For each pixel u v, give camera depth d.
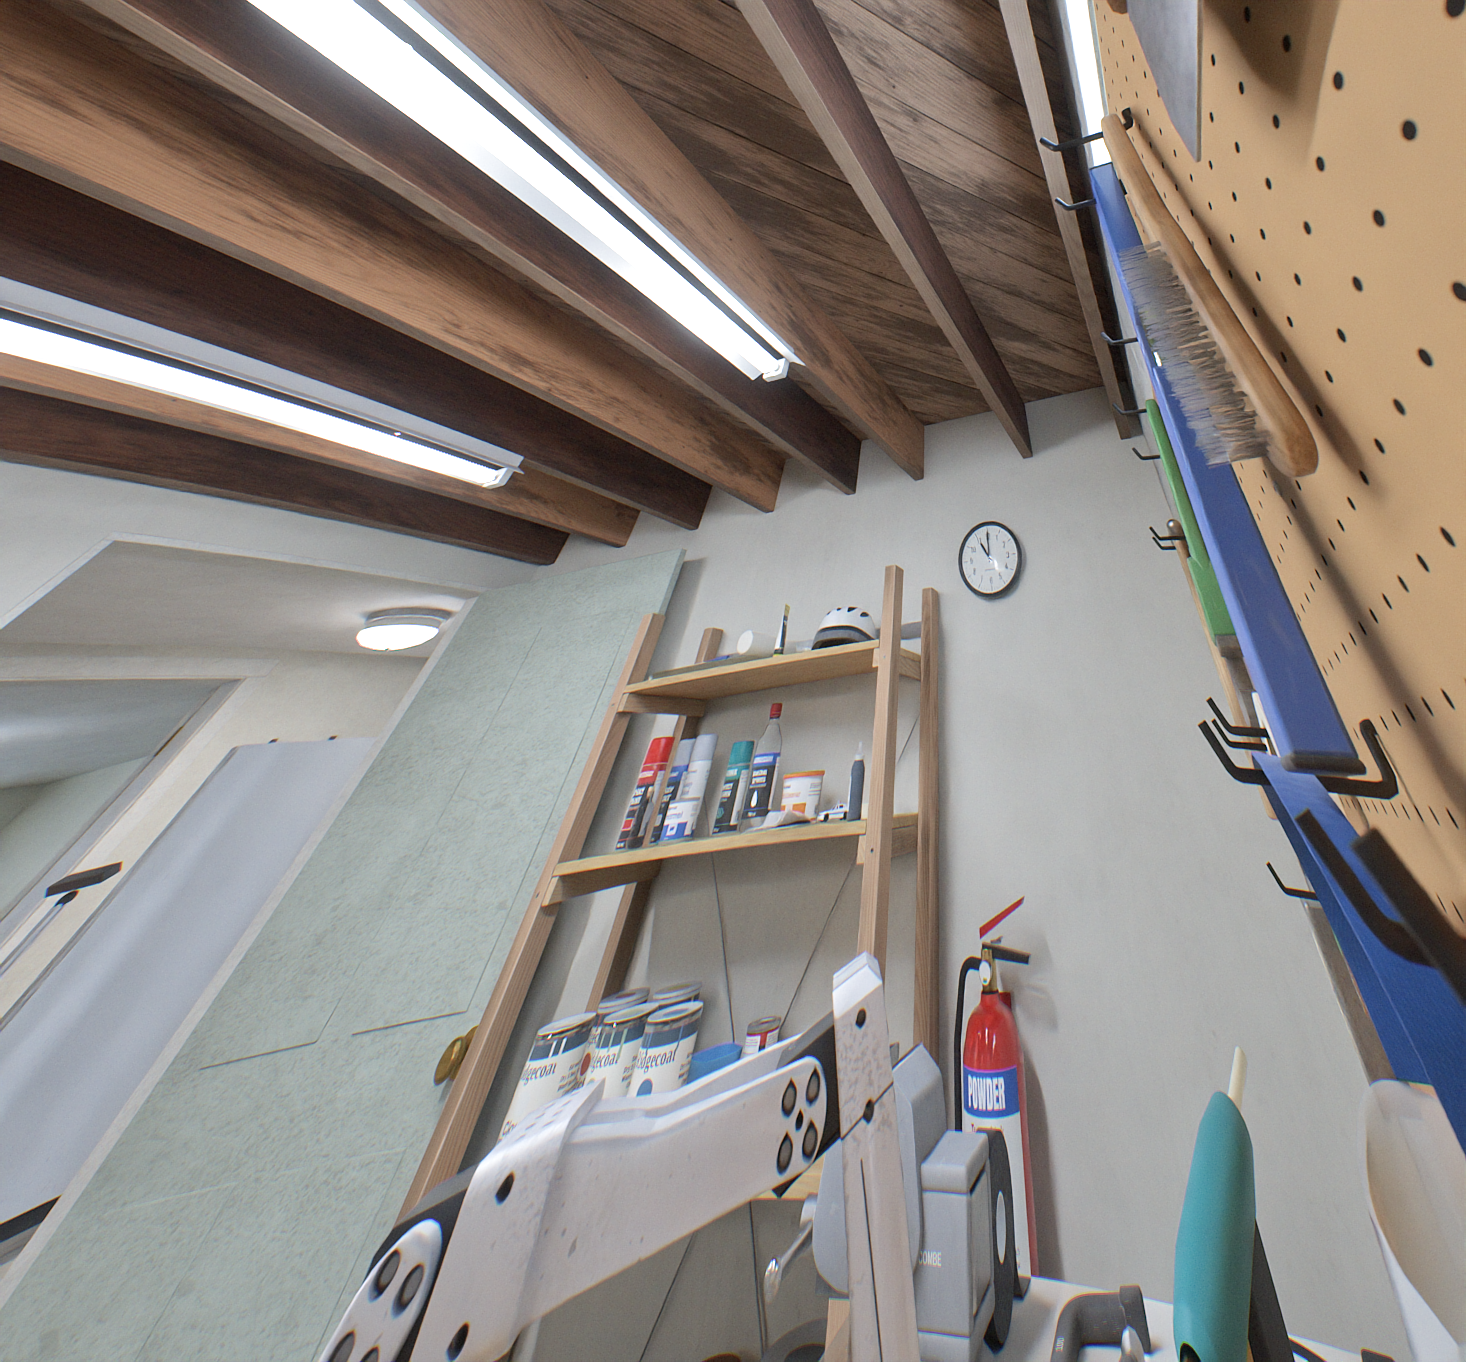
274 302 1.413
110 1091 1.794
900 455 1.962
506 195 1.165
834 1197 0.606
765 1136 0.245
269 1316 1.318
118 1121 1.662
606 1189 0.237
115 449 1.674
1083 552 1.733
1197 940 1.201
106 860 2.575
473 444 1.671
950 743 1.538
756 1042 1.272
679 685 1.612
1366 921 0.141
